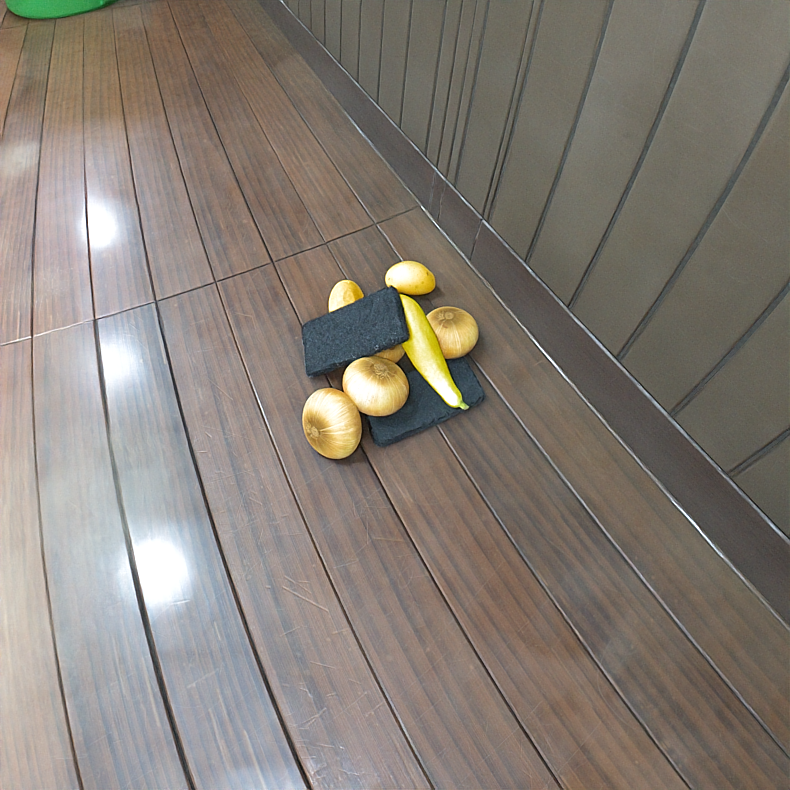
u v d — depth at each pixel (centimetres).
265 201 99.4
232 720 30.2
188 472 53.6
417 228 94.1
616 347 57.1
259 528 48.3
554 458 55.7
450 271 85.0
